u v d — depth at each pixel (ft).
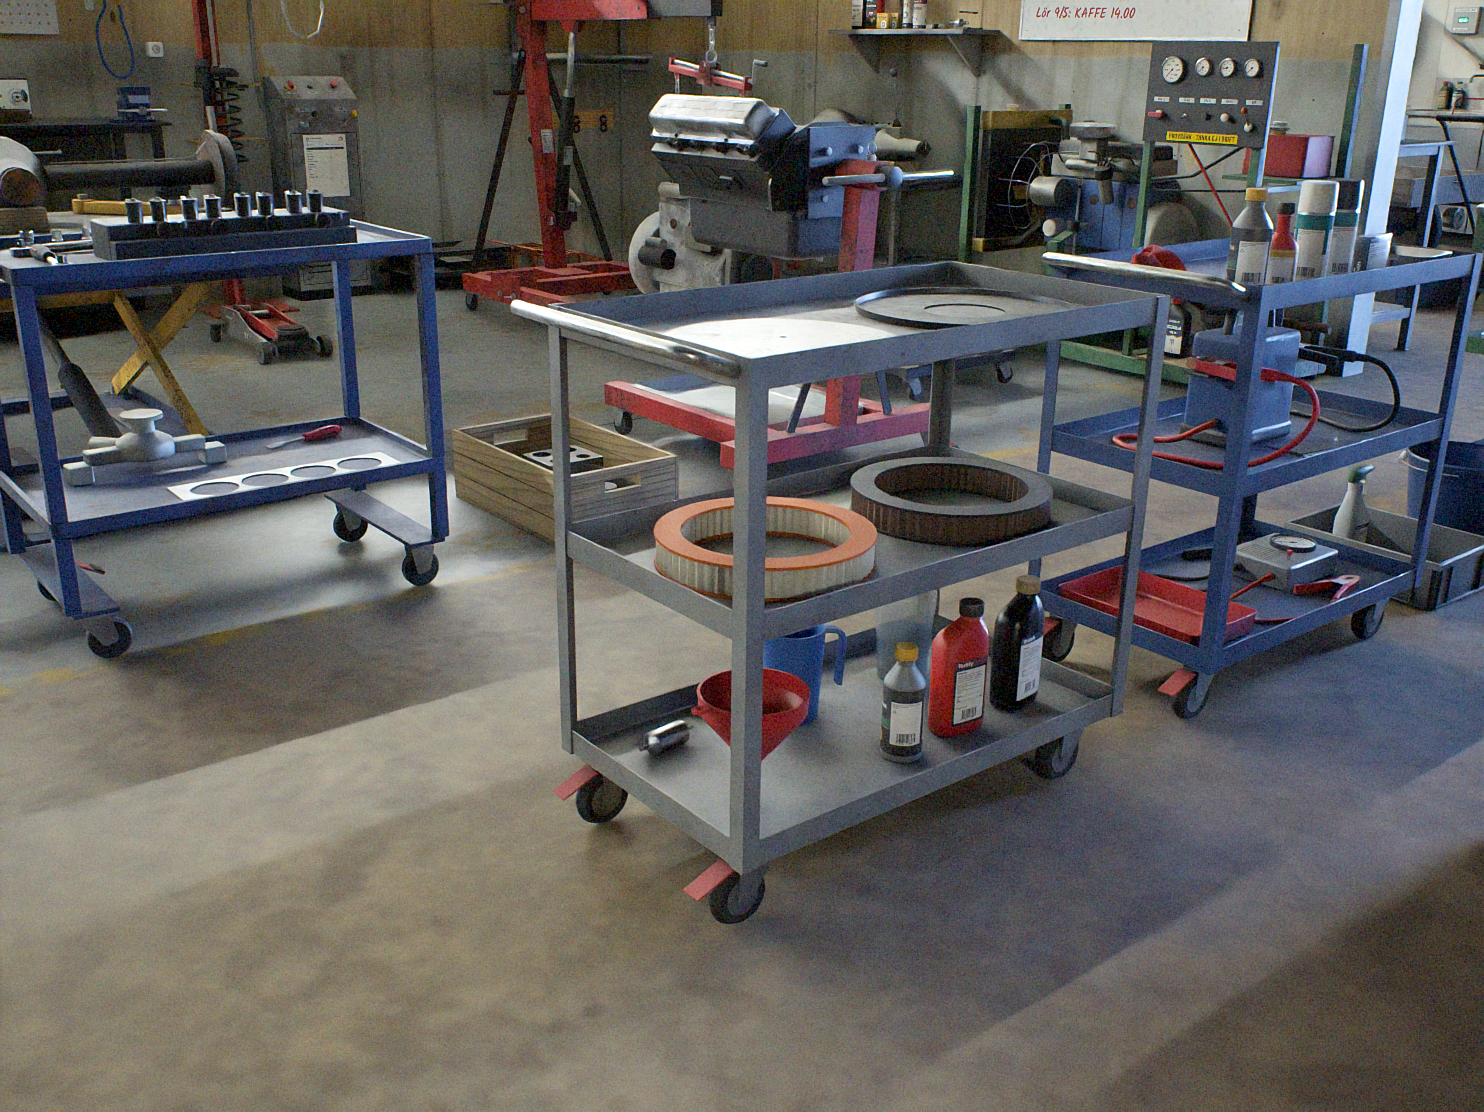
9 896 6.947
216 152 15.390
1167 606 9.658
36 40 20.708
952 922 6.842
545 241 22.889
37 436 8.871
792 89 26.132
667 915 6.867
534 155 22.631
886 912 6.915
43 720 8.762
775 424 13.791
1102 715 8.028
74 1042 5.936
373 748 8.468
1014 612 7.936
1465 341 9.585
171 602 10.649
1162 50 17.153
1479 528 11.798
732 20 27.071
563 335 6.783
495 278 21.713
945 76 23.177
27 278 8.580
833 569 6.643
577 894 7.028
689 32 27.669
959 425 16.081
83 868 7.192
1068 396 17.532
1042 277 7.936
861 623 10.432
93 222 9.428
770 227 13.493
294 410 16.344
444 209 25.452
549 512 11.909
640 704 7.873
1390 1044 6.033
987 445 15.267
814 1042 5.997
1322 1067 5.889
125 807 7.774
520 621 10.383
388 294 24.170
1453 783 8.229
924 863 7.339
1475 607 10.900
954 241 23.739
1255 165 16.549
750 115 12.708
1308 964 6.560
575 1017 6.132
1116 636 8.043
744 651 6.104
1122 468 8.865
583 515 11.831
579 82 26.459
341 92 23.006
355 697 9.130
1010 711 8.104
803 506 7.421
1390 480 14.187
